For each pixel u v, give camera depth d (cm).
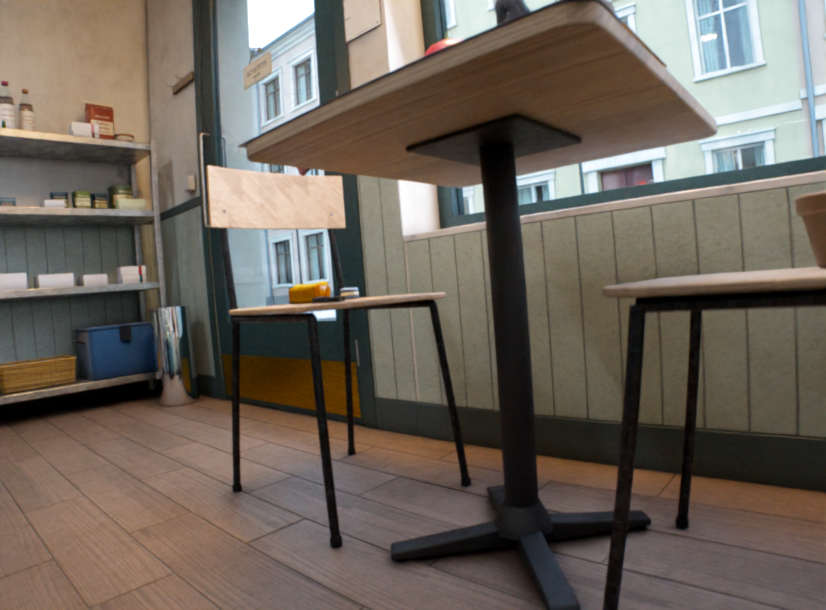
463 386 154.7
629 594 71.7
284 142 78.3
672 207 111.2
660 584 73.0
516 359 87.1
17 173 244.0
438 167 105.5
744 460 104.1
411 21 173.0
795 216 94.9
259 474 140.6
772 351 99.7
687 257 110.0
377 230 173.1
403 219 166.4
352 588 81.1
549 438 136.3
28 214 220.1
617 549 59.4
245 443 173.0
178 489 131.0
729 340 105.3
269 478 136.9
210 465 150.5
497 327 88.3
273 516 111.8
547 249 133.0
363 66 171.9
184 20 259.2
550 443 136.2
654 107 72.9
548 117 76.1
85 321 267.7
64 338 259.2
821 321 93.3
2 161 239.0
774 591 67.1
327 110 70.1
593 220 124.0
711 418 108.8
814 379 94.7
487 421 149.3
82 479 141.1
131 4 287.3
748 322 102.5
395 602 76.3
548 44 50.8
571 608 67.4
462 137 81.5
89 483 137.4
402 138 82.3
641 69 58.2
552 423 135.4
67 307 260.9
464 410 154.6
